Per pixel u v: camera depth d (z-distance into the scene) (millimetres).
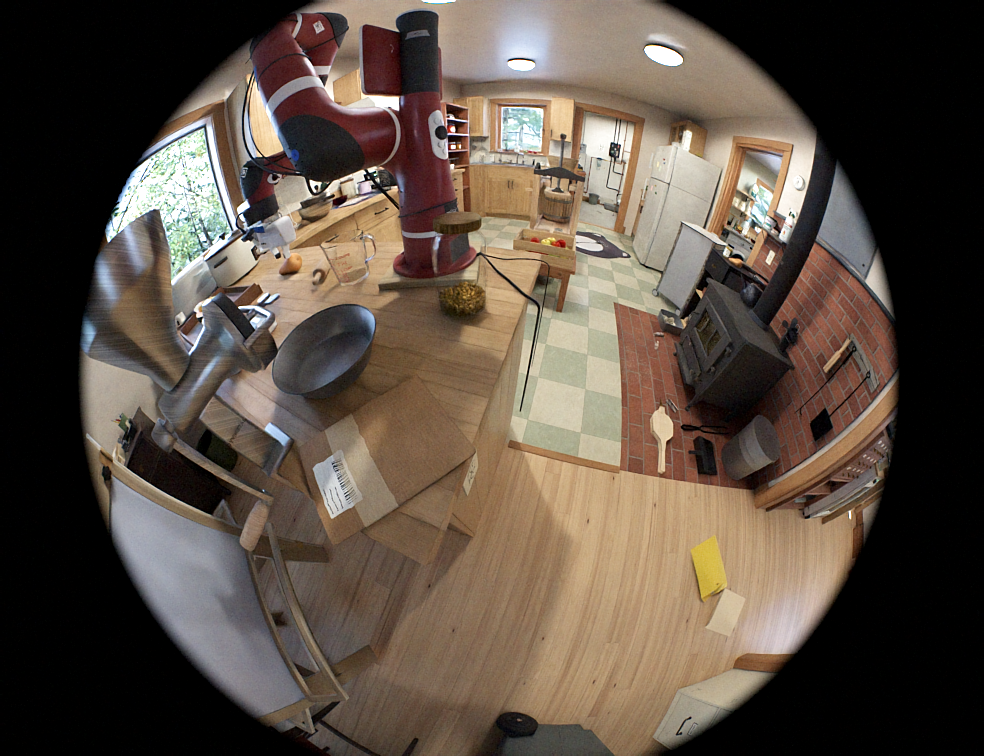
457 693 459
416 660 565
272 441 253
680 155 1403
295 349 361
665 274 1962
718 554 724
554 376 1518
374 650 567
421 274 493
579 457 1188
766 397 997
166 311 80
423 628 677
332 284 547
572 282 2242
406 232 460
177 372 105
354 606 698
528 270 553
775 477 740
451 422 305
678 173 1577
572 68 1207
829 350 426
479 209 3491
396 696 407
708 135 1240
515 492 1090
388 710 333
